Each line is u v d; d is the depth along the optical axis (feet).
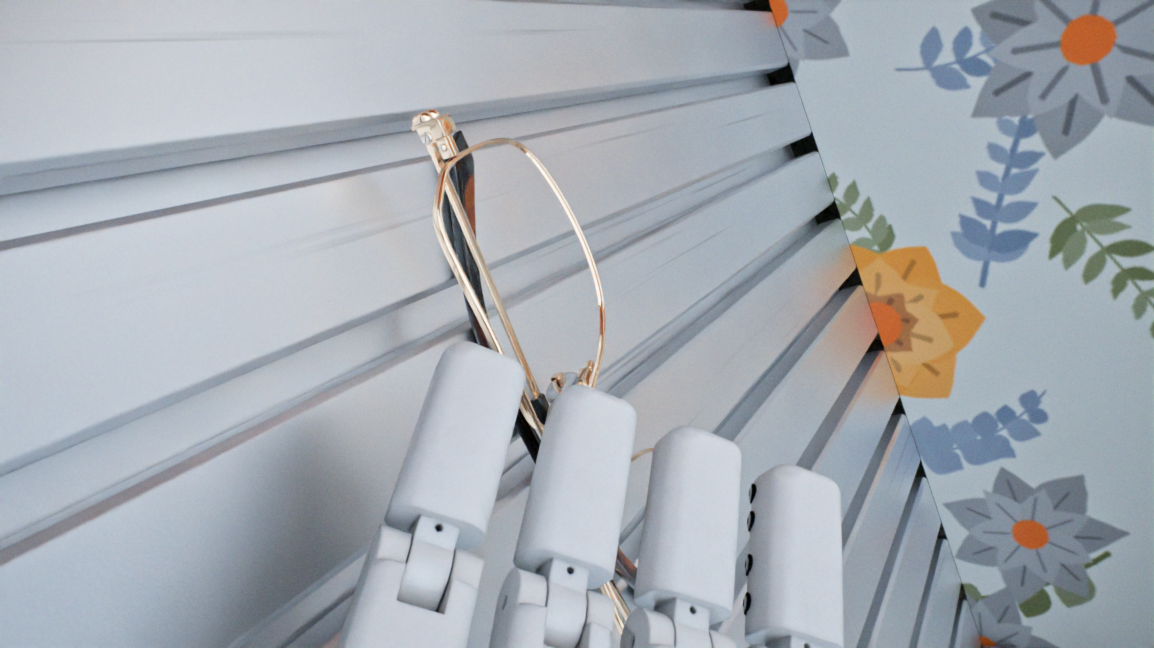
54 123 0.365
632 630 0.393
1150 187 1.120
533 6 0.718
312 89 0.491
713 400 0.819
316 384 0.491
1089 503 1.274
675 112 0.909
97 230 0.369
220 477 0.388
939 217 1.265
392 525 0.386
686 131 0.921
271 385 0.466
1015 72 1.161
